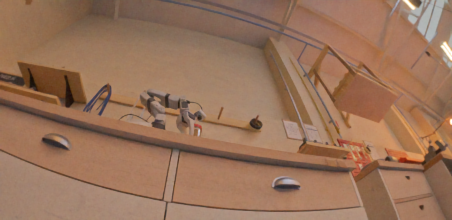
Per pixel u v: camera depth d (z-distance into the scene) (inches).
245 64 111.61
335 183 21.70
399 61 148.34
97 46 85.91
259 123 55.02
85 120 17.25
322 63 148.19
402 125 107.88
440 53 142.67
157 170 17.21
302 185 20.30
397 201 20.29
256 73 107.32
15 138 13.59
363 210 19.28
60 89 41.56
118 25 108.84
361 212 18.99
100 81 68.90
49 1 69.77
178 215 14.68
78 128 17.42
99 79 69.53
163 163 17.93
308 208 18.21
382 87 67.52
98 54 81.24
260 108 84.48
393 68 152.16
